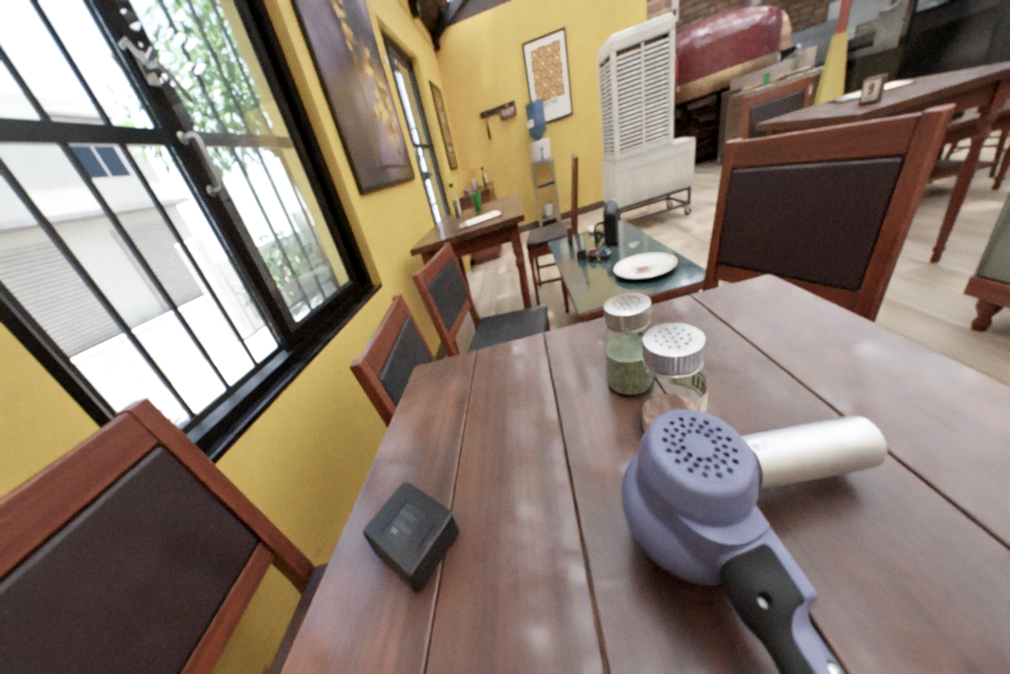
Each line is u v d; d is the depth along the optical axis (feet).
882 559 0.682
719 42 14.412
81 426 1.659
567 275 5.371
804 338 1.266
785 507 0.812
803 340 1.259
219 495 1.876
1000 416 0.841
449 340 4.480
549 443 1.201
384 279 5.372
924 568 0.653
